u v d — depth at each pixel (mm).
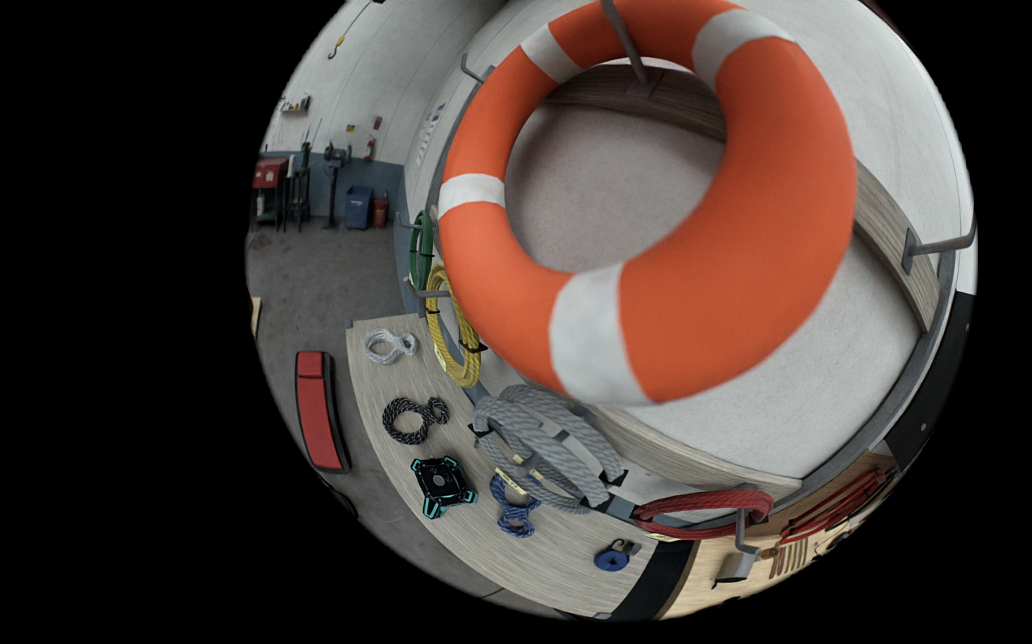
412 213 890
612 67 230
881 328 78
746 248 74
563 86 270
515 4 732
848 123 96
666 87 198
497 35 616
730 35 64
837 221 51
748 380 187
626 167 257
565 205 297
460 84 714
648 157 244
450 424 362
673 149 230
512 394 245
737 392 191
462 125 197
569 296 128
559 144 305
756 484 114
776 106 62
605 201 270
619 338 97
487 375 429
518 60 165
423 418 285
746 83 75
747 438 171
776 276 65
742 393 188
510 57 163
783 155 63
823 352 137
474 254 179
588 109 282
